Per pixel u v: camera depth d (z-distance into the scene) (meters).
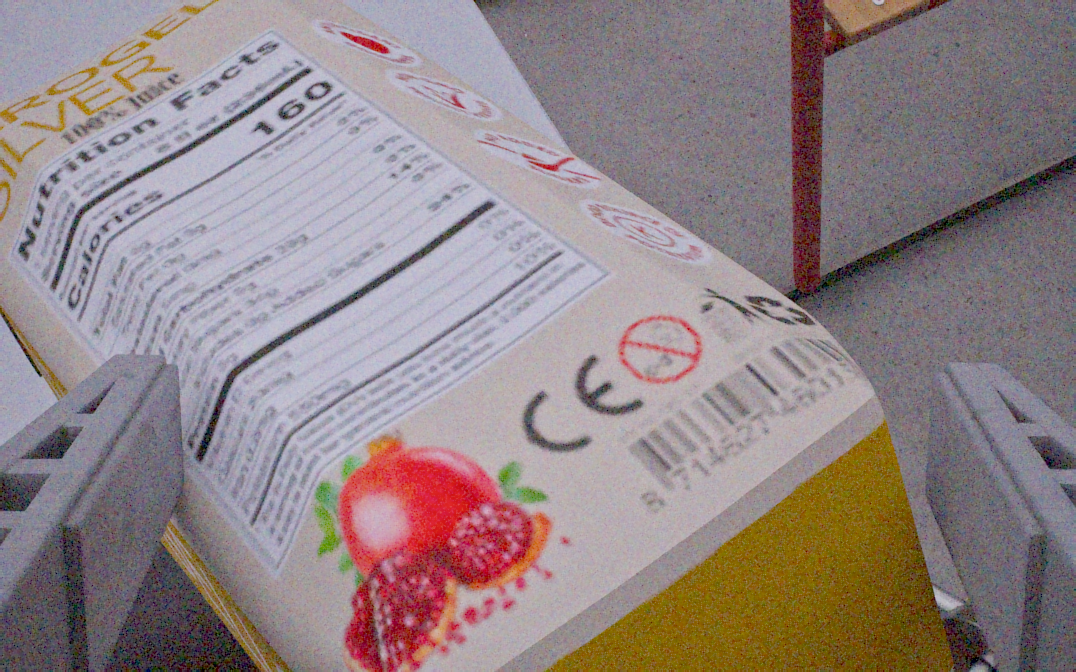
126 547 0.138
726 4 1.828
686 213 1.727
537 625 0.134
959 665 0.447
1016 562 0.127
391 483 0.142
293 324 0.159
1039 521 0.125
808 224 1.555
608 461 0.140
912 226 1.724
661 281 0.149
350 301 0.159
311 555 0.144
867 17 1.332
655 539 0.136
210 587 0.168
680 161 1.750
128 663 0.518
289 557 0.146
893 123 1.771
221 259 0.168
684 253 0.158
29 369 0.737
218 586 0.160
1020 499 0.129
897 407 1.646
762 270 1.703
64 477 0.130
